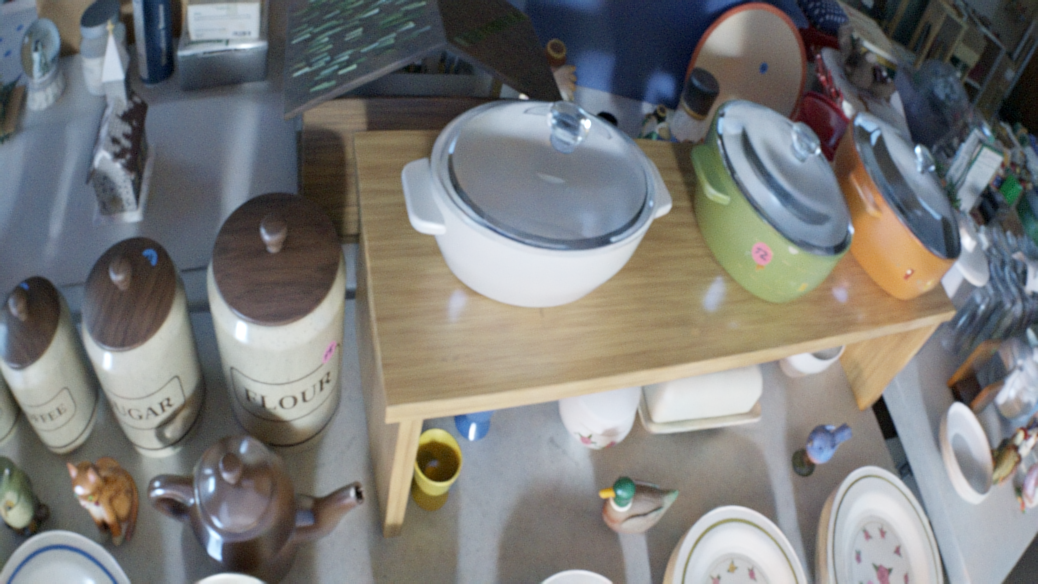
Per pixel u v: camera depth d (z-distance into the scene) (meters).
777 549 0.649
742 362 0.529
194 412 0.535
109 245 0.606
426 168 0.439
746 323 0.541
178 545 0.491
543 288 0.444
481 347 0.443
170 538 0.491
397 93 0.897
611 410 0.637
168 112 0.737
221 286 0.447
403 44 0.590
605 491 0.597
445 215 0.420
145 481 0.507
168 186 0.678
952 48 3.711
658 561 0.644
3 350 0.379
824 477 0.776
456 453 0.579
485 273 0.434
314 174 0.647
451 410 0.423
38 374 0.401
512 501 0.633
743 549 0.650
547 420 0.696
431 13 0.607
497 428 0.672
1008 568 0.799
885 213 0.597
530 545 0.614
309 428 0.561
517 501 0.635
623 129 1.029
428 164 0.442
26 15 0.763
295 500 0.496
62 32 0.712
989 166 1.271
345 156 0.646
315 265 0.482
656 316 0.510
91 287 0.425
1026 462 0.979
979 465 0.865
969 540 0.803
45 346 0.403
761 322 0.549
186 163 0.705
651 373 0.481
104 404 0.526
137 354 0.427
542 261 0.421
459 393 0.419
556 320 0.476
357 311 0.642
